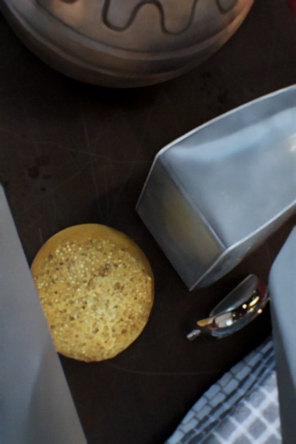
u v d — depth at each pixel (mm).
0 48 479
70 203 476
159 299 482
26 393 95
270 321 500
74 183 479
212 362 485
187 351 481
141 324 451
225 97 517
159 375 474
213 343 487
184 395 476
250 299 445
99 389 462
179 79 510
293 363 53
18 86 479
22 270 98
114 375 466
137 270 448
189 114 508
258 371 452
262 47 531
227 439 412
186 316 485
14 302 94
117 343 443
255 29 532
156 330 478
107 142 489
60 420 109
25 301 98
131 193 488
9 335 90
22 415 92
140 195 489
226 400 447
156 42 395
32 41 415
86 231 450
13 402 89
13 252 95
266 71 529
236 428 413
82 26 387
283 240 512
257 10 535
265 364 448
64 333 434
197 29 400
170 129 502
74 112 486
